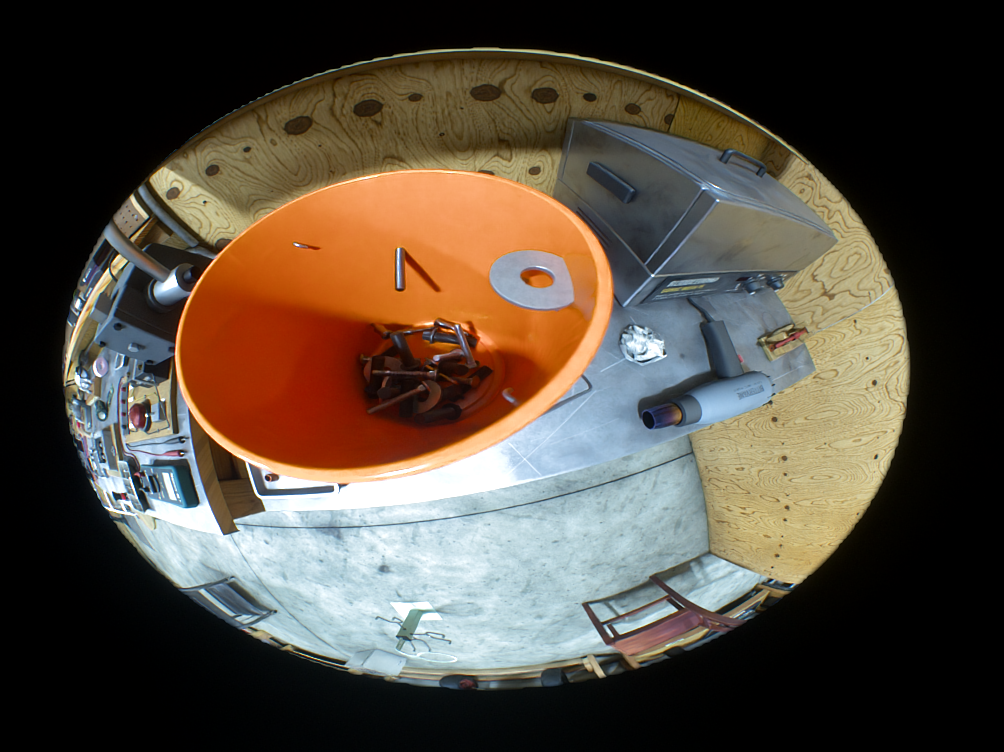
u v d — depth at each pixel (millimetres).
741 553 642
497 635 765
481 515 1041
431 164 347
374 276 289
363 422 265
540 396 106
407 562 958
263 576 848
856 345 280
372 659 463
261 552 920
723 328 374
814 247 223
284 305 227
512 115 248
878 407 198
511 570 943
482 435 101
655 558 921
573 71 110
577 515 1030
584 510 1036
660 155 173
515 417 103
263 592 785
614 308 425
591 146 247
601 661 516
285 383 216
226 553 877
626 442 359
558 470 349
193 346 130
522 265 159
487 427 103
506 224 191
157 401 288
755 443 705
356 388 348
